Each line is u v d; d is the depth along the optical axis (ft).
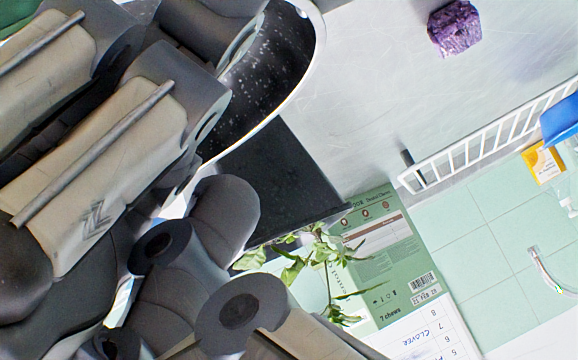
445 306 7.486
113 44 0.420
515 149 5.053
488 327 7.399
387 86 1.819
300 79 1.030
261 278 0.373
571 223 7.321
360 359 0.314
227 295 0.375
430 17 1.445
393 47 1.544
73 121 0.505
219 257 0.524
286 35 0.998
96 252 0.451
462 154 5.140
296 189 1.477
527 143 4.963
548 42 2.232
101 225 0.378
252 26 0.530
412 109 2.203
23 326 0.342
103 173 0.373
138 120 0.397
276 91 1.088
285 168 1.497
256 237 1.386
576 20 2.127
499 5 1.613
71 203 0.353
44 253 0.337
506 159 5.347
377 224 3.294
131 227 0.530
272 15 0.982
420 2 1.359
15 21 0.567
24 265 0.322
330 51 1.385
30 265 0.325
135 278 0.505
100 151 0.370
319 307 7.845
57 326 0.383
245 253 1.456
